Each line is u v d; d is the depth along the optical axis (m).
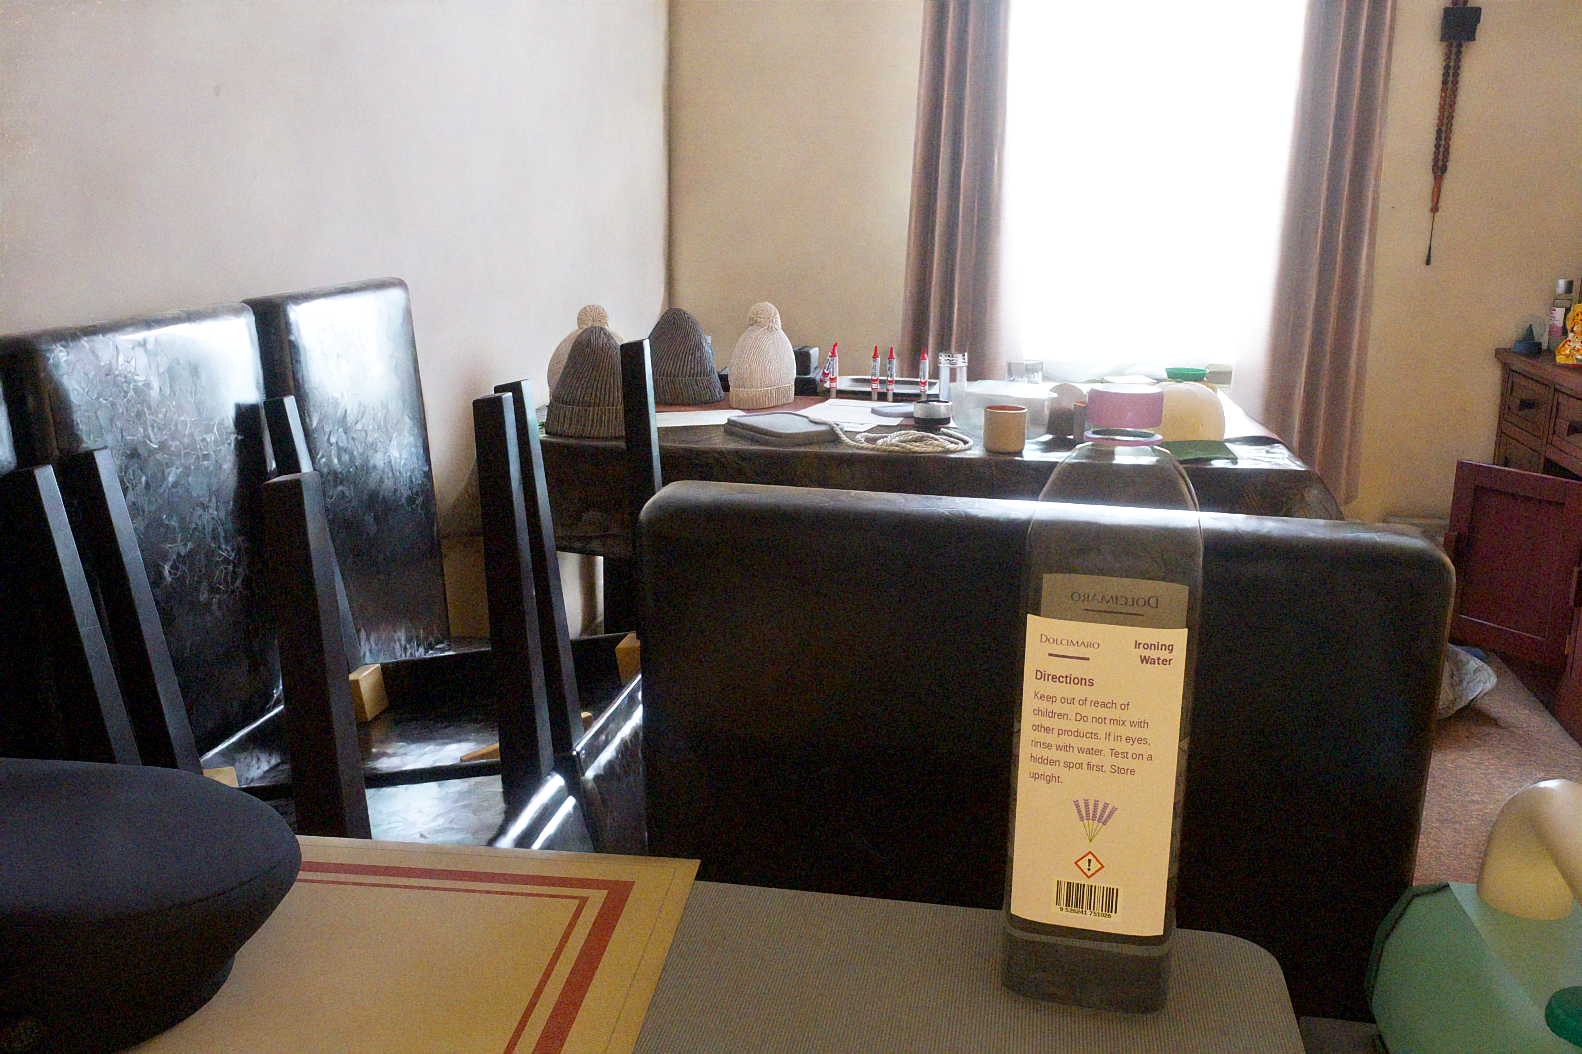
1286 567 0.797
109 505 1.567
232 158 2.115
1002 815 0.873
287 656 1.030
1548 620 3.602
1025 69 4.143
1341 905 0.848
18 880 0.594
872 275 4.455
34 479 1.467
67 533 1.500
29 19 1.691
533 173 3.323
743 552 0.856
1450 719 3.612
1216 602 0.809
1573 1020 0.561
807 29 4.331
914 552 0.835
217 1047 0.644
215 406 1.831
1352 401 4.112
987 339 4.249
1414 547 0.794
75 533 1.581
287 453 1.938
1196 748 0.837
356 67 2.468
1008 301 4.249
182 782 0.742
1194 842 0.854
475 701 1.982
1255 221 4.150
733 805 0.907
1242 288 4.399
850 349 4.515
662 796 0.916
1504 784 3.232
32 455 1.548
